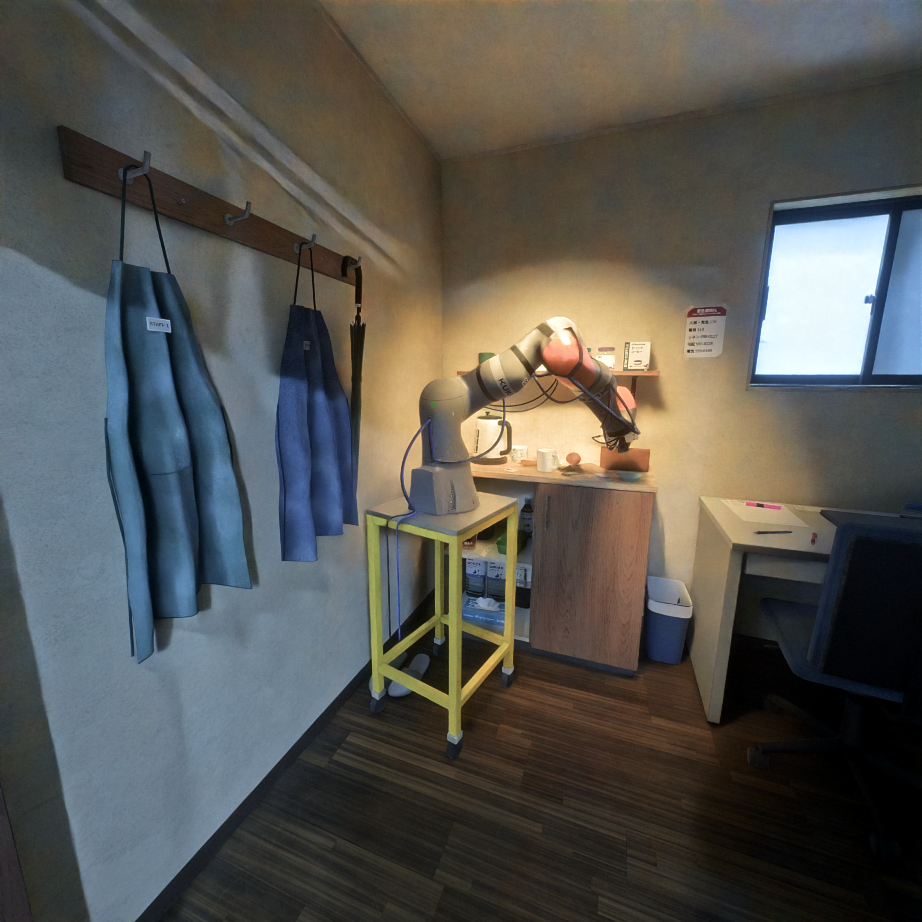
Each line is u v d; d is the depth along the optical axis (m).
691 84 1.518
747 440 1.802
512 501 1.511
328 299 1.341
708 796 1.240
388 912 0.962
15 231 0.646
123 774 0.853
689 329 1.805
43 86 0.664
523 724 1.496
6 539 0.661
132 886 0.887
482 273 2.076
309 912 0.961
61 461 0.720
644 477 1.678
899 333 1.640
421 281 1.943
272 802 1.211
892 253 1.601
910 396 1.591
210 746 1.044
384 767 1.324
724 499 1.838
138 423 0.798
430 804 1.209
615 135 1.779
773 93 1.561
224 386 1.009
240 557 0.962
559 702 1.600
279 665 1.251
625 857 1.078
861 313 1.690
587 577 1.686
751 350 1.737
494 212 2.006
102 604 0.795
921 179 1.480
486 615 1.974
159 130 0.830
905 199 1.559
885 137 1.493
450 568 1.237
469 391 1.382
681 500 1.936
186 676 0.969
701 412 1.845
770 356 1.820
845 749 1.280
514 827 1.149
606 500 1.607
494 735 1.448
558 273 1.953
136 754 0.875
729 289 1.732
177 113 0.860
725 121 1.642
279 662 1.250
